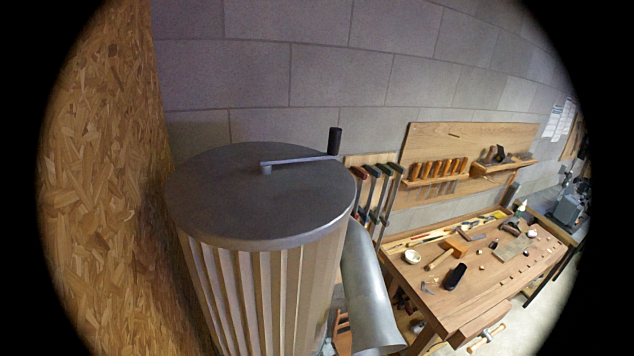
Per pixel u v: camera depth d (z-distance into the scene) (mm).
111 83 313
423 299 1091
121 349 232
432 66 968
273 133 866
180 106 708
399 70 923
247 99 773
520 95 1295
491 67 1095
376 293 526
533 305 1988
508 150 1502
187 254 401
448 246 1360
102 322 209
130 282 305
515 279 1208
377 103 963
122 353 231
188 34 620
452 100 1107
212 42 654
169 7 569
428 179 1252
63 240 173
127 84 384
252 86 759
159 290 429
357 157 1041
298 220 356
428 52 927
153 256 431
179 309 553
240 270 351
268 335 469
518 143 1514
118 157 326
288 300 431
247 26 666
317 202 398
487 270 1262
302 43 746
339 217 373
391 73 917
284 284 399
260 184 426
